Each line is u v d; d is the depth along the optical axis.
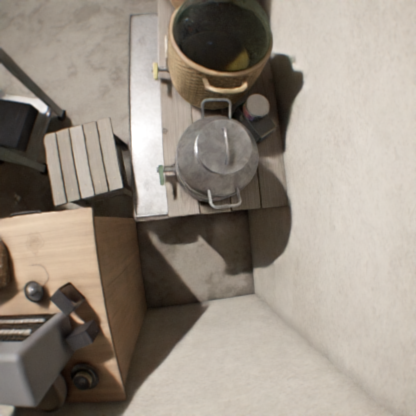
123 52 1.423
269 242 1.286
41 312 0.605
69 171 0.995
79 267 0.626
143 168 1.201
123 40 1.417
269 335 1.043
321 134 0.725
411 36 0.351
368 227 0.578
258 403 0.629
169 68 0.791
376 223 0.549
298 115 0.841
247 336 1.057
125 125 1.452
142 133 1.193
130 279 1.136
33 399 0.365
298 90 0.811
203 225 1.567
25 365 0.370
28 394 0.360
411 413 0.427
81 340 0.556
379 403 0.536
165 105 0.903
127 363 0.830
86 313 0.632
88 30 1.363
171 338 1.090
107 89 1.418
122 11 1.399
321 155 0.743
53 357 0.480
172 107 0.908
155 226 1.512
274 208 1.173
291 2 0.723
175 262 1.541
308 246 0.892
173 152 0.916
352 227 0.640
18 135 1.045
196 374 0.799
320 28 0.614
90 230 0.629
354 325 0.653
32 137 1.148
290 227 1.025
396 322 0.497
